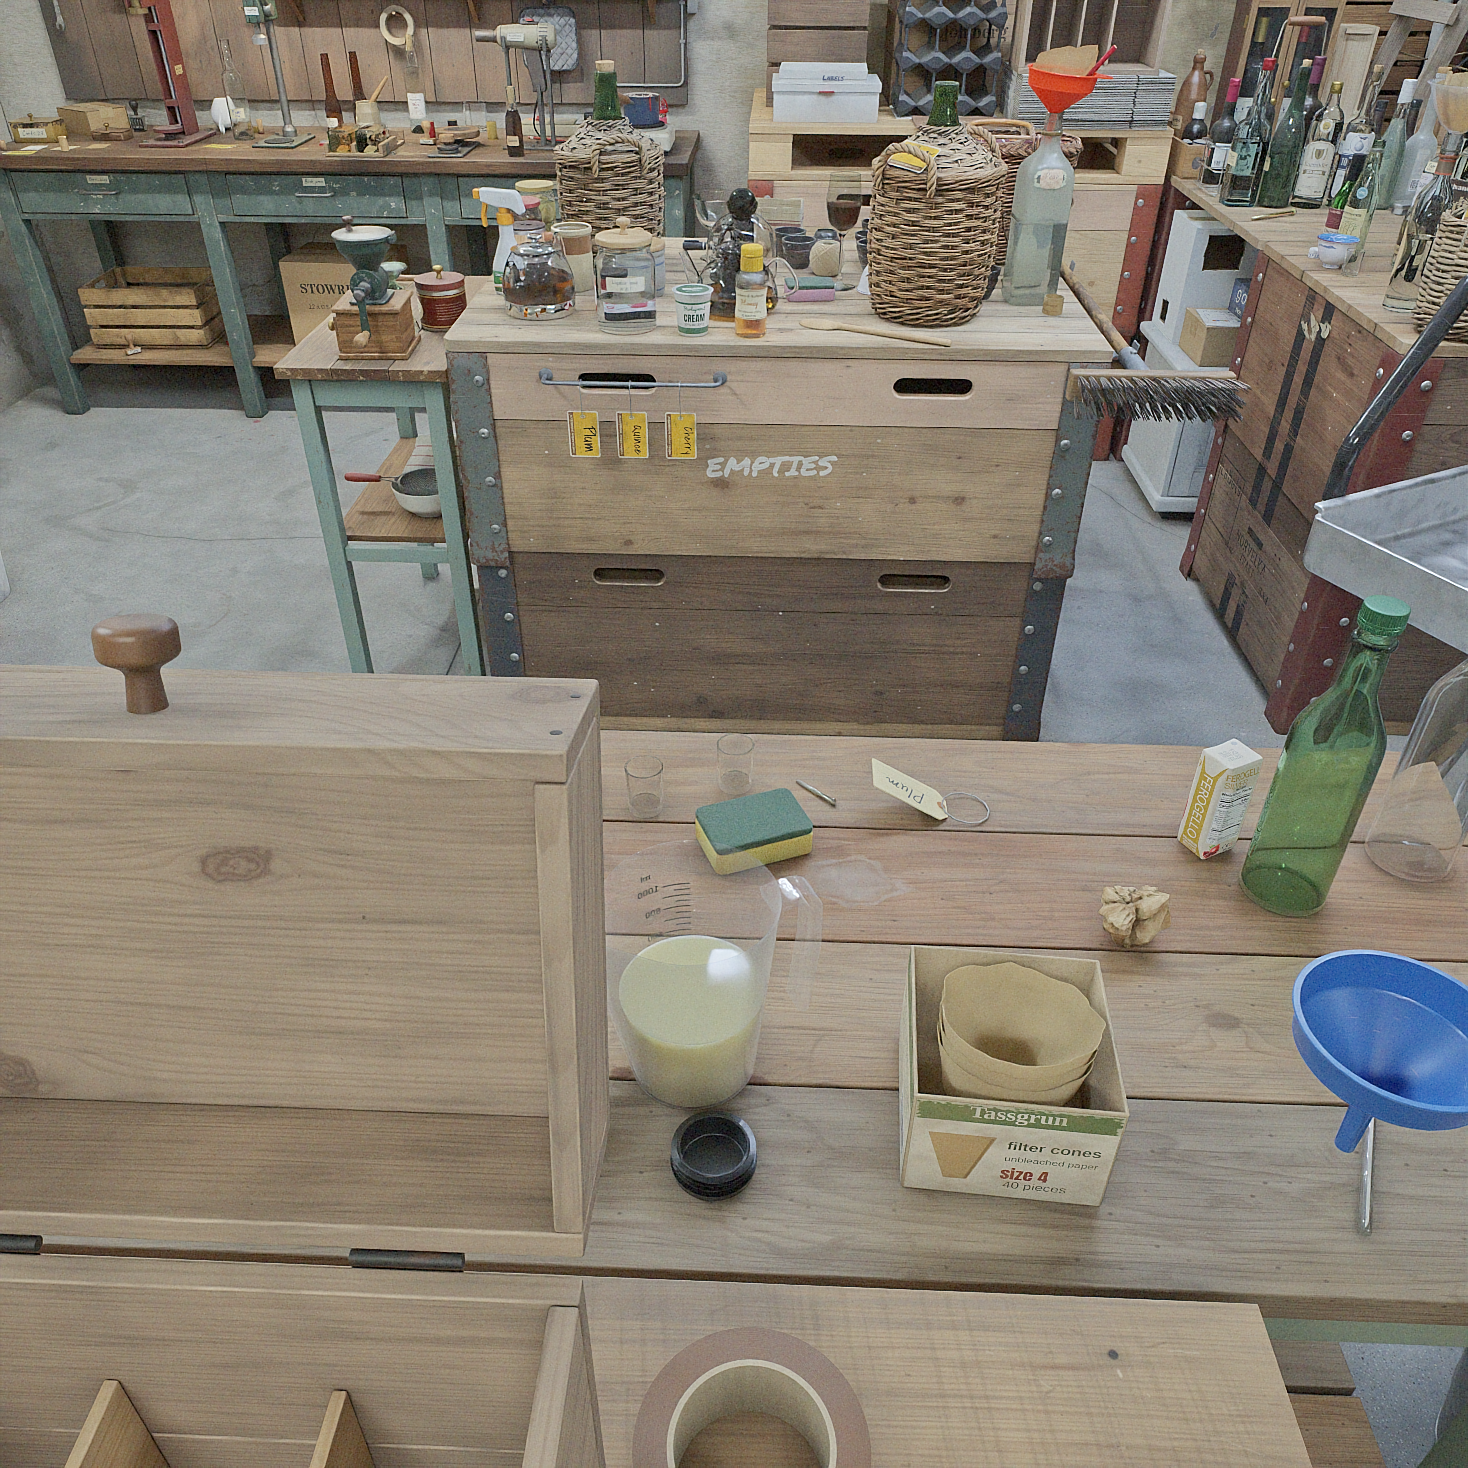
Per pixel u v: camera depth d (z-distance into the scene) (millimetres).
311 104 4143
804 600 2421
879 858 1082
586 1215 436
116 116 4022
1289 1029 920
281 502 3615
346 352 2296
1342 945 994
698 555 2373
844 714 2582
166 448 3964
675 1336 661
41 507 3581
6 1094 499
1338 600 2434
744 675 2534
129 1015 483
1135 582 3210
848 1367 647
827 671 2520
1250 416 2822
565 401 2195
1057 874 1065
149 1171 458
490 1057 483
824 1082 878
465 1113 493
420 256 4425
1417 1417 1449
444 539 2527
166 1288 429
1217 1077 883
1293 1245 773
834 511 2301
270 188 3750
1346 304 2356
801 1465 606
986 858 1083
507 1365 451
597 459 2259
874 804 1147
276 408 4275
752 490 2283
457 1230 432
